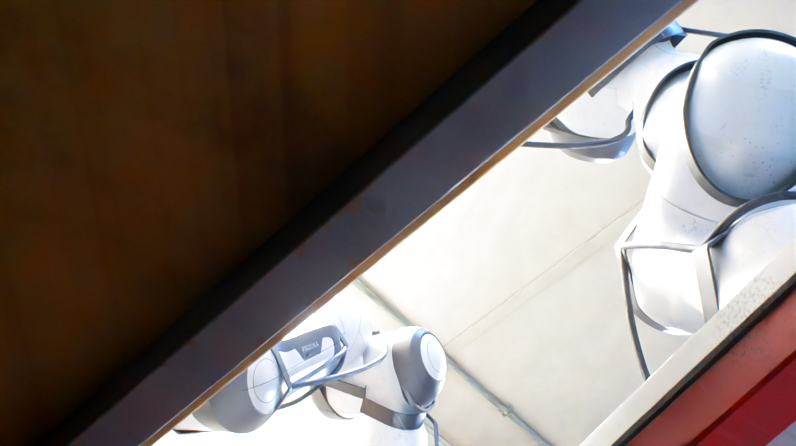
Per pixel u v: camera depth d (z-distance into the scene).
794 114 0.554
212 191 0.431
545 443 2.729
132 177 0.427
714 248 0.527
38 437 0.525
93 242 0.448
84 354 0.489
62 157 0.421
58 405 0.510
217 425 0.737
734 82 0.560
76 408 0.512
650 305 0.662
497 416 2.694
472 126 0.364
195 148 0.418
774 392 0.261
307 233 0.396
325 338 0.908
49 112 0.408
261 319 0.420
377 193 0.382
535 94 0.356
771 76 0.551
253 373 0.738
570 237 2.331
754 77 0.554
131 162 0.422
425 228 2.315
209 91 0.402
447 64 0.395
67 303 0.469
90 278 0.460
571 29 0.341
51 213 0.438
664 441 0.286
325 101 0.405
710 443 0.272
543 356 2.561
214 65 0.395
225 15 0.382
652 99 0.759
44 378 0.499
